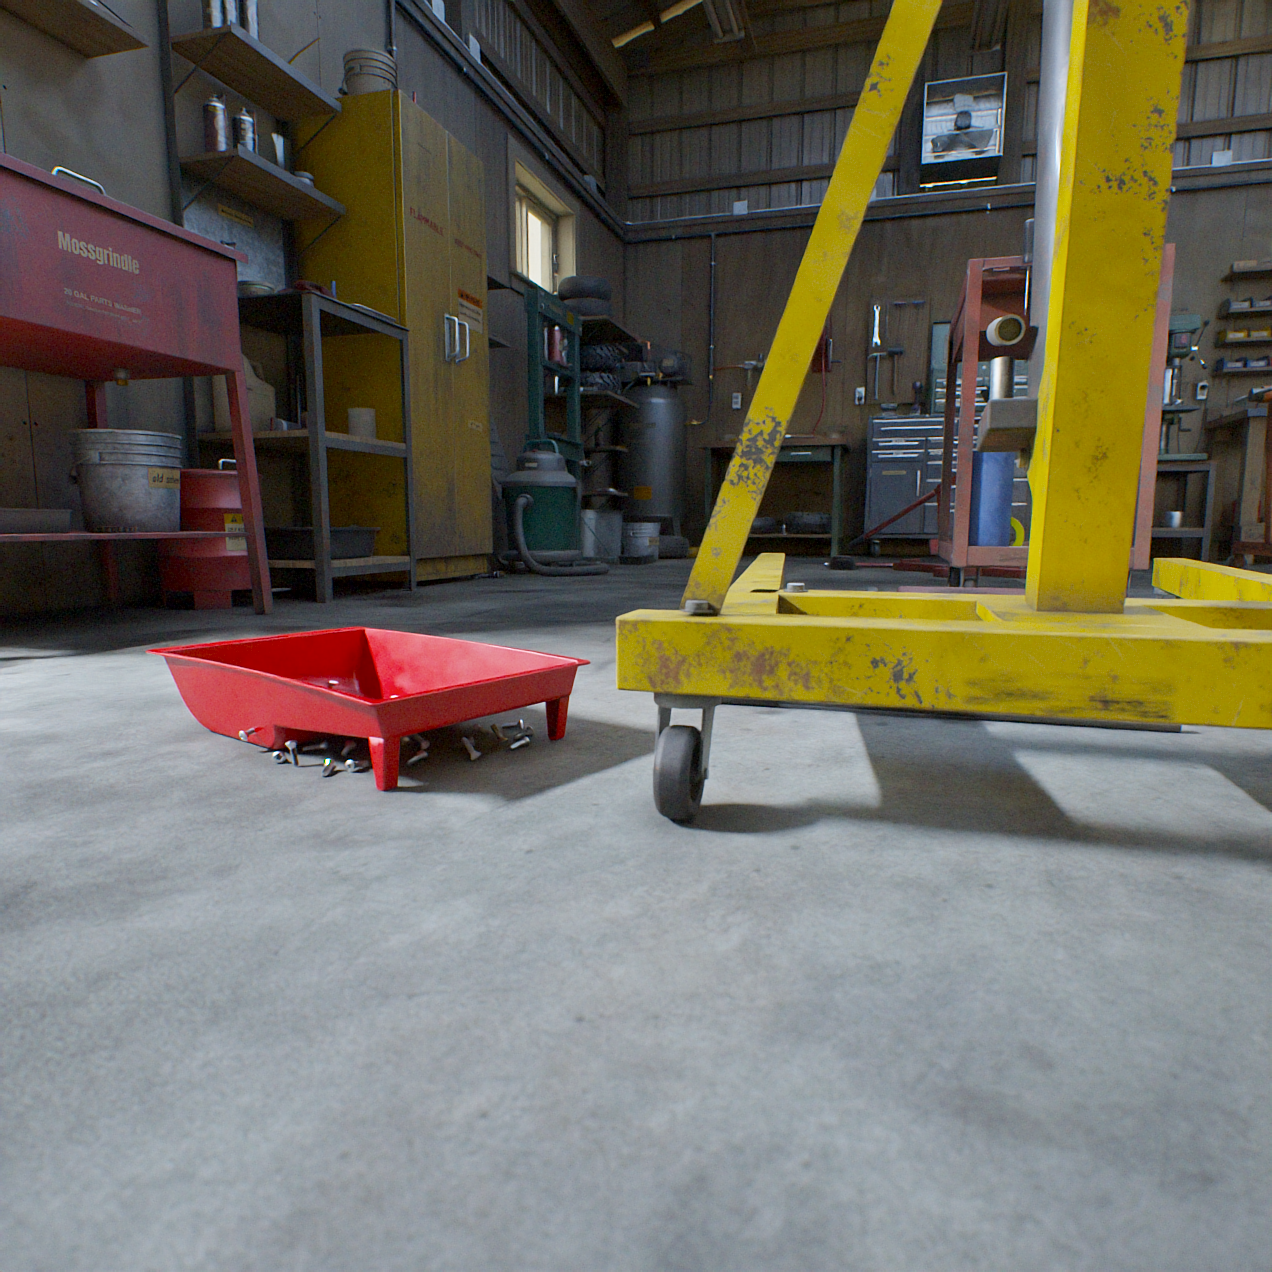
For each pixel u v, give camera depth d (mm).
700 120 6343
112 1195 301
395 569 2835
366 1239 283
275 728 858
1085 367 664
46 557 2148
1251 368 5281
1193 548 5662
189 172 2504
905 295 5961
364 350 2927
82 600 2249
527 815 693
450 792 752
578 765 836
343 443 2539
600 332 5220
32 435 2100
